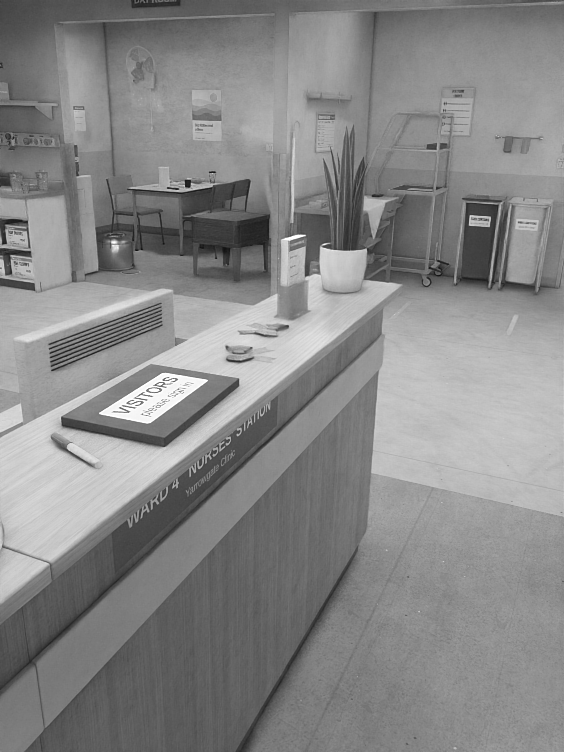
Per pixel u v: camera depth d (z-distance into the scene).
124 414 1.225
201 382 1.376
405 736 1.899
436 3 4.682
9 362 4.615
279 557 1.792
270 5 5.146
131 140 9.184
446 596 2.454
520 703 2.013
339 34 6.063
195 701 1.458
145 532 1.159
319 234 6.415
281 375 1.472
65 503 0.979
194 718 1.467
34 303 6.015
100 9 5.732
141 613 1.168
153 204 9.359
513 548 2.735
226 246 6.820
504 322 5.737
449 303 6.284
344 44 6.209
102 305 5.996
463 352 4.989
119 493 1.007
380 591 2.473
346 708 1.984
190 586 1.347
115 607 1.091
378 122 7.131
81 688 1.041
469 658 2.176
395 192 6.691
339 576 2.507
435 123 6.904
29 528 0.919
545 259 6.881
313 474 1.938
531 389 4.336
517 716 1.970
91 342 1.596
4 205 6.170
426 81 6.815
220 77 8.389
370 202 6.177
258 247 8.702
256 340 1.694
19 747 0.930
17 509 0.962
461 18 6.512
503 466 3.374
